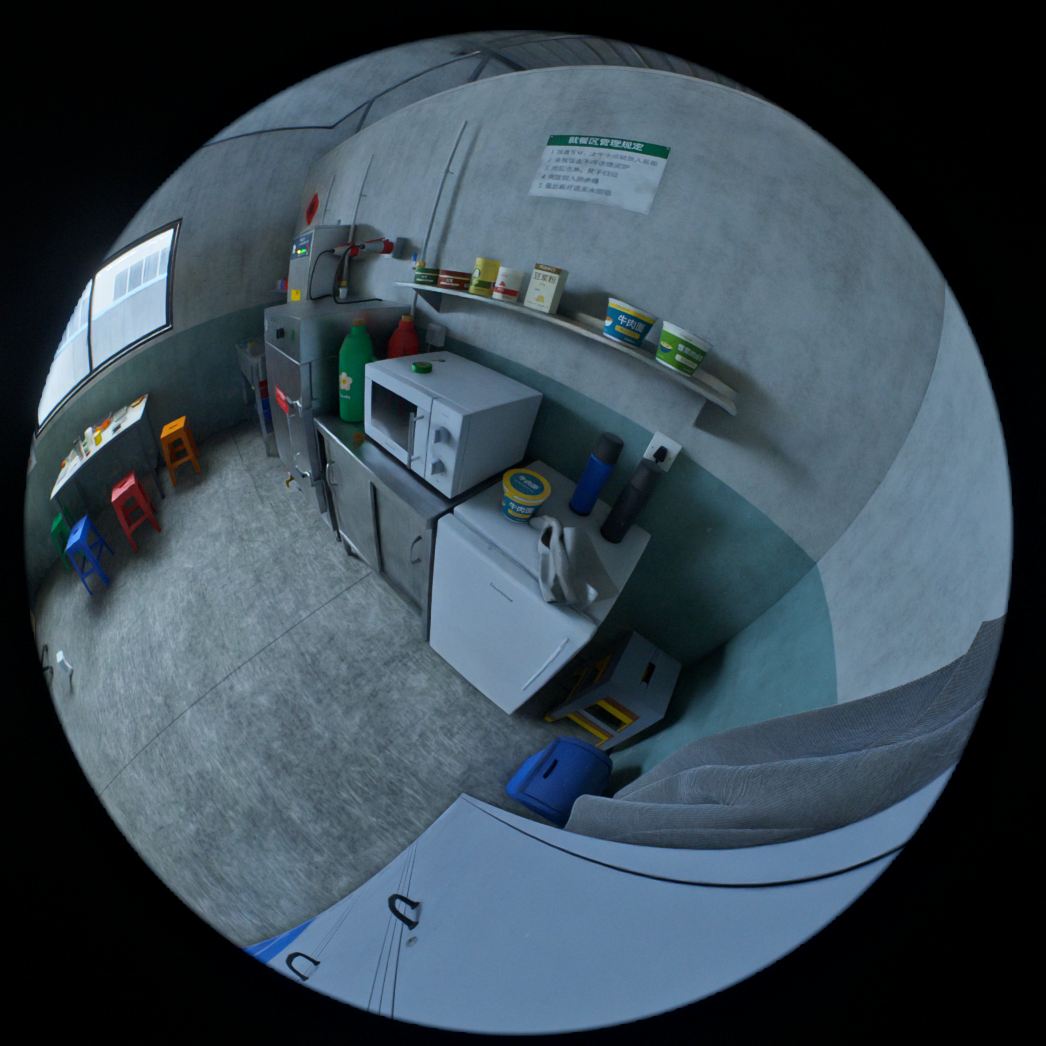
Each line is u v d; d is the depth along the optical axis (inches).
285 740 33.67
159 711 21.89
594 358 32.85
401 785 35.93
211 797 18.44
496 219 28.10
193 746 22.85
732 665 32.95
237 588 47.73
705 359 25.44
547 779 30.05
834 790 3.31
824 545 24.37
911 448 11.22
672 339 21.84
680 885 2.52
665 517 37.15
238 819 18.83
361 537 50.82
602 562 33.22
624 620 49.31
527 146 18.35
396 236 37.00
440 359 37.11
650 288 24.65
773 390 22.26
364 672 47.42
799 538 26.48
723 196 12.93
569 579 28.82
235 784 23.33
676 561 38.83
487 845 11.82
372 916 8.09
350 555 63.15
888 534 13.81
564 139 15.84
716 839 4.70
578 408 37.43
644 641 41.66
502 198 25.60
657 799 12.02
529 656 33.67
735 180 10.44
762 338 20.35
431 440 30.96
